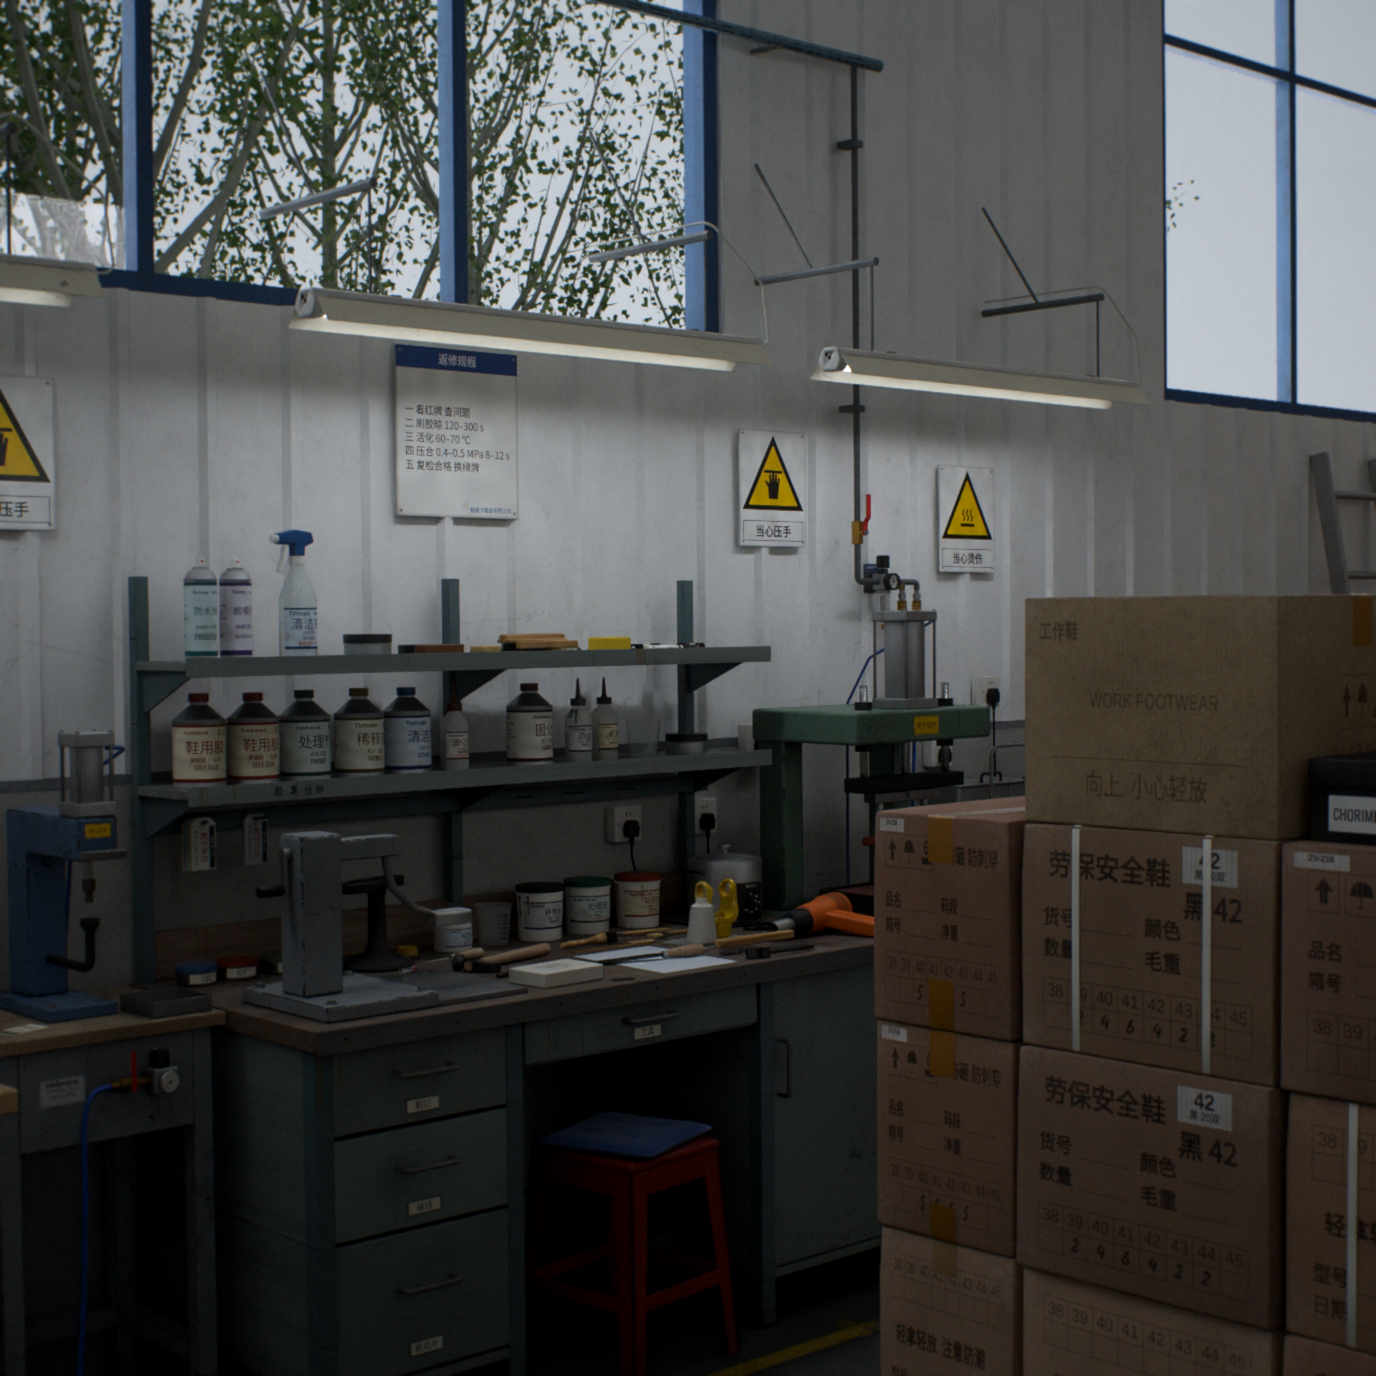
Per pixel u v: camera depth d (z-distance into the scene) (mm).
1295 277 7220
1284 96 7196
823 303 5634
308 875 3923
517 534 4939
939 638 5972
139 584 4239
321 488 4600
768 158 5488
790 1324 4575
